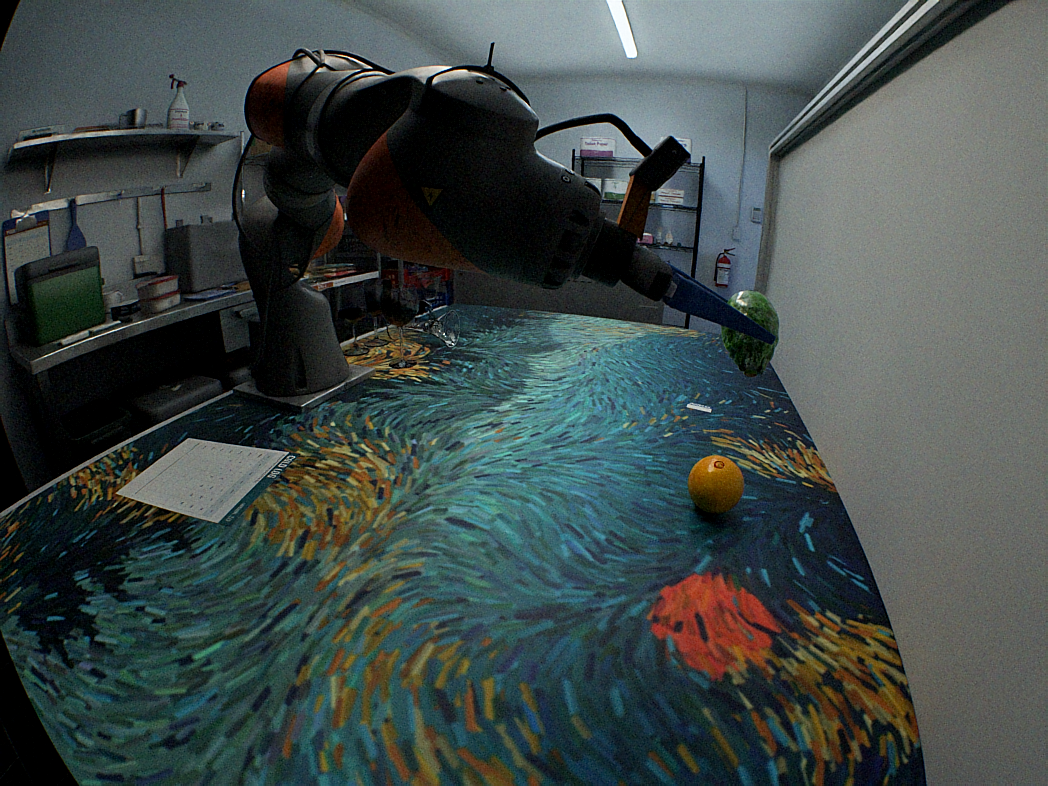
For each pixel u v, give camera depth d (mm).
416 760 269
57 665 226
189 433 734
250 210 766
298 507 565
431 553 507
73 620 289
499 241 307
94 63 826
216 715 264
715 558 503
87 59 781
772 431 841
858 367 618
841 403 676
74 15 576
